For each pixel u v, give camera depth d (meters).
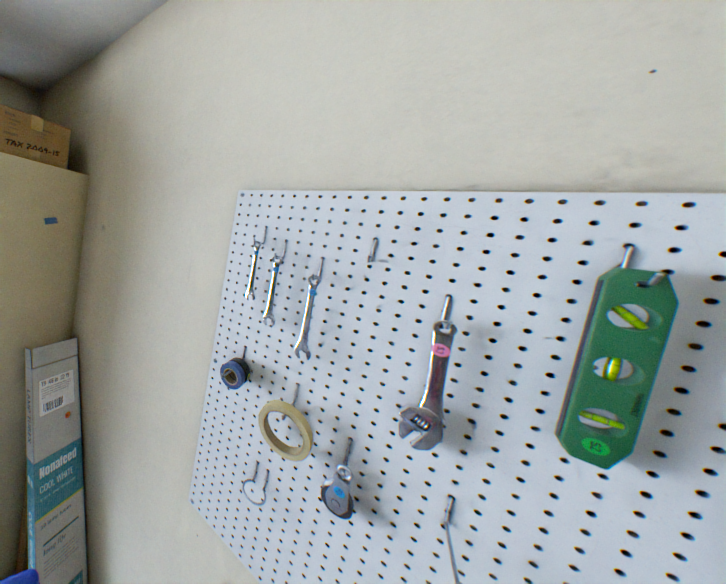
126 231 1.002
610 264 0.293
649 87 0.293
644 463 0.275
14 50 1.295
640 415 0.259
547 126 0.339
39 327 1.167
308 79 0.551
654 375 0.255
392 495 0.415
